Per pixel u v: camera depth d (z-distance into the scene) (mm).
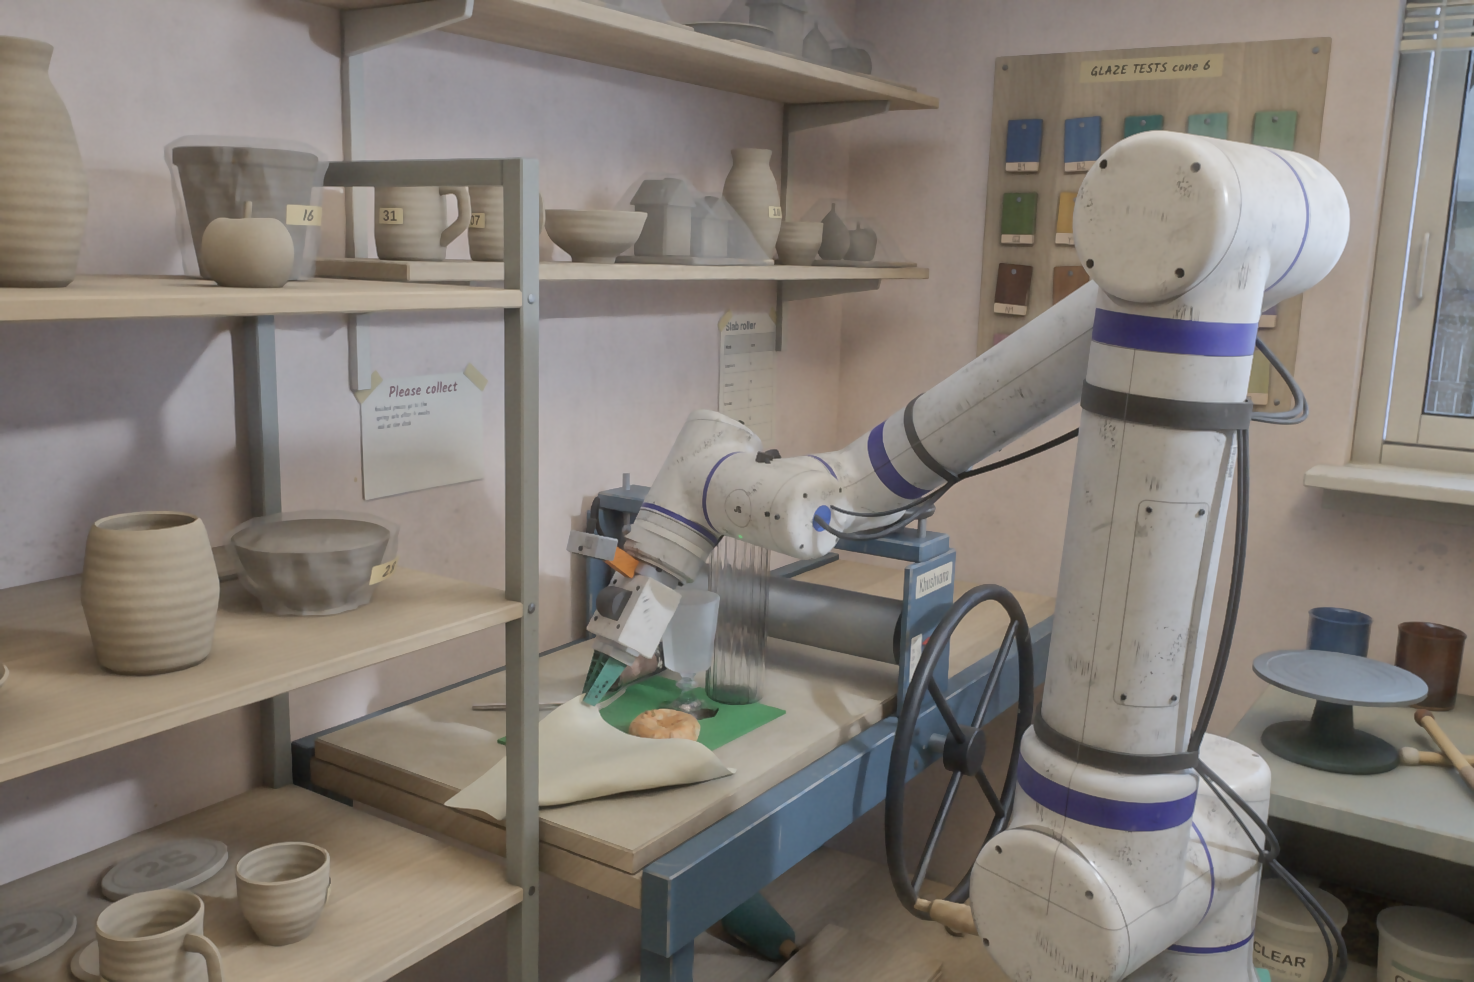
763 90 2092
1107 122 2214
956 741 1677
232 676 1008
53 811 1320
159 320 1347
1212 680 1079
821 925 2363
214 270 1050
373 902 1258
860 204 2515
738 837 1329
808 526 1382
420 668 1727
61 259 946
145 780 1403
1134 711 1083
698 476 1469
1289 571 2165
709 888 1294
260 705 1502
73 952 1155
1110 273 1023
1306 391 2111
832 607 1749
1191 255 971
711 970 2205
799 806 1433
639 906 1257
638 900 1256
